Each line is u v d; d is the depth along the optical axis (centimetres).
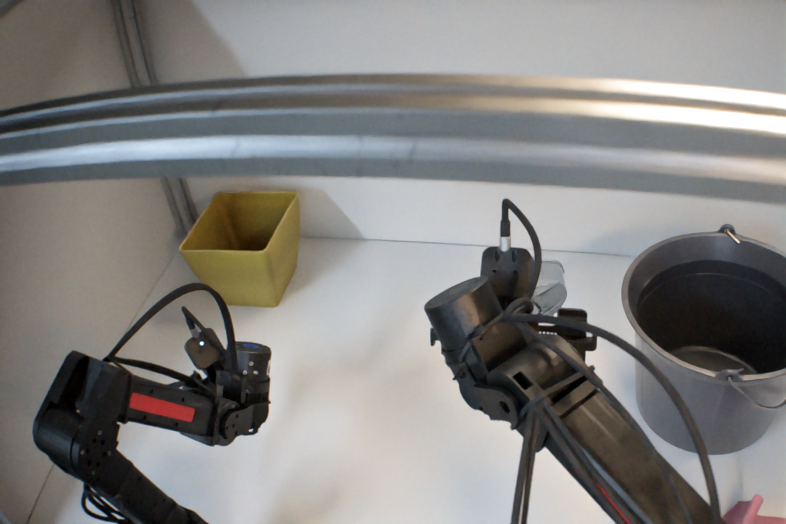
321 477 110.1
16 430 98.0
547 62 119.4
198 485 108.0
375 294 139.5
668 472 50.8
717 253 116.9
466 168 34.1
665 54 116.0
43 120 34.5
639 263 111.0
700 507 54.3
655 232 142.8
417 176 34.7
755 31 110.8
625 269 144.7
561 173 33.8
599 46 116.3
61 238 108.4
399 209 145.1
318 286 141.2
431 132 32.8
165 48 120.8
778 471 111.3
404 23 116.2
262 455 112.6
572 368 58.7
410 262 146.1
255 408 94.5
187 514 82.4
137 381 69.9
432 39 118.0
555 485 109.8
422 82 34.0
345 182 141.4
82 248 115.2
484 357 61.1
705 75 117.8
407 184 140.5
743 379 94.4
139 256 135.0
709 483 47.4
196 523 83.8
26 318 100.2
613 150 33.6
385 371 125.7
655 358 103.4
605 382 124.2
